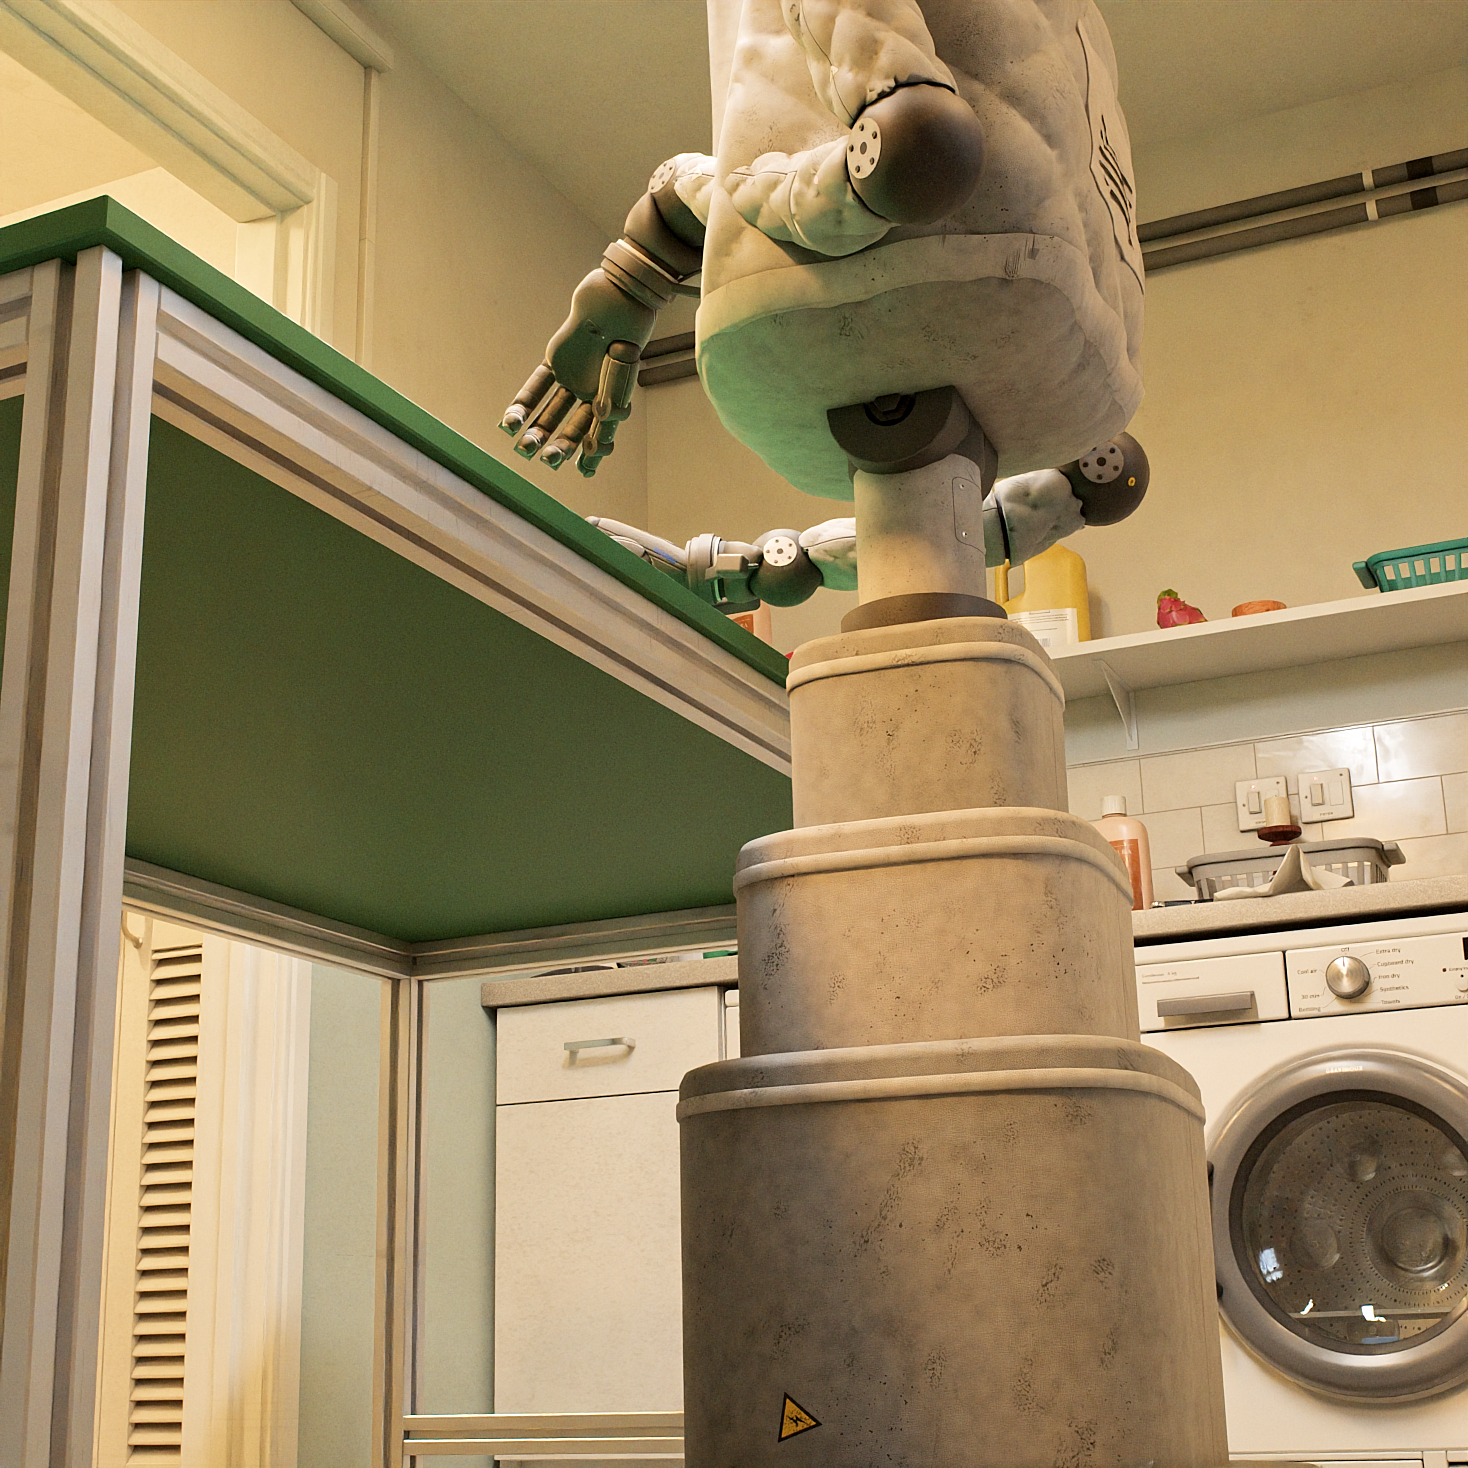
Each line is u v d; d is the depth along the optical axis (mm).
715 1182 1482
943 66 1500
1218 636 3647
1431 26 3827
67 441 1078
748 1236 1457
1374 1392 2862
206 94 3243
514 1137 3551
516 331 4059
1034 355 1650
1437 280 3864
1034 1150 1405
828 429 1740
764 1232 1452
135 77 3129
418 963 2772
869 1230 1425
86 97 3174
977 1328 1384
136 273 1126
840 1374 1407
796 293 1611
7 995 1009
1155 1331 1393
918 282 1585
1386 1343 2882
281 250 3471
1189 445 3990
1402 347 3861
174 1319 3528
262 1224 3034
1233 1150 3007
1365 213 3910
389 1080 2737
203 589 1572
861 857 1532
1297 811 3730
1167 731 3875
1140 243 4133
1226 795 3791
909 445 1673
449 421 3791
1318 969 3059
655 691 1672
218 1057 3136
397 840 2274
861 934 1520
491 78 3932
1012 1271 1388
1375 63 3933
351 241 3584
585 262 4363
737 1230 1462
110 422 1089
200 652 1702
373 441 1304
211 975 3177
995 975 1481
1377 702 3727
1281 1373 2962
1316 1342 2908
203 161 3324
